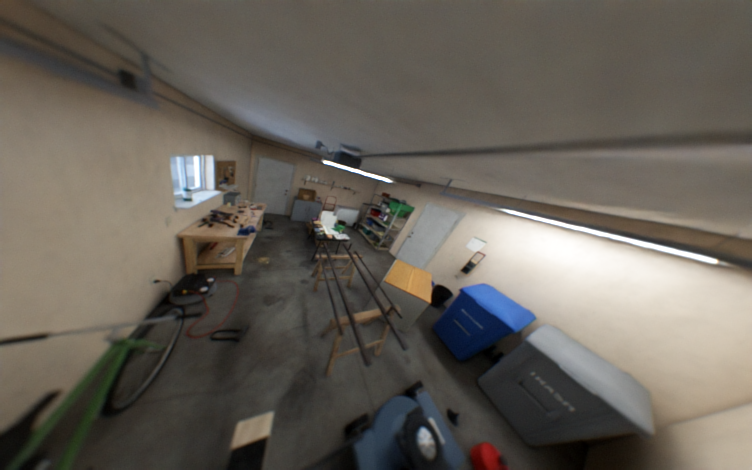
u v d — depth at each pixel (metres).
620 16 0.208
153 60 0.799
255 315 1.746
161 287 1.590
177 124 1.367
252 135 3.640
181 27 0.481
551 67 0.298
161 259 1.509
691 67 0.241
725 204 0.658
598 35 0.233
